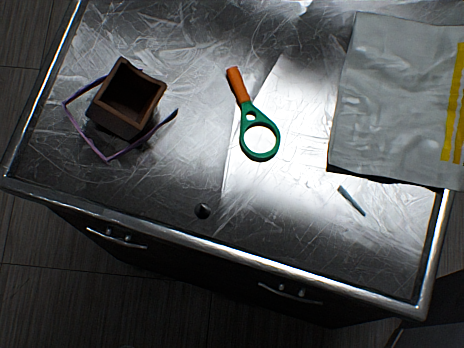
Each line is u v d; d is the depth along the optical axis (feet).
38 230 5.918
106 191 3.004
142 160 3.043
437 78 3.087
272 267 2.849
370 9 3.248
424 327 4.761
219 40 3.211
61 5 6.568
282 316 5.665
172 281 5.767
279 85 3.137
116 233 3.742
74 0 3.241
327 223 2.944
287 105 3.107
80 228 4.123
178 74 3.165
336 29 3.218
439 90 3.072
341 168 3.016
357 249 2.909
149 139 3.072
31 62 6.395
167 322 5.668
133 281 5.773
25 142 3.064
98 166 3.039
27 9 6.562
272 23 3.232
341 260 2.895
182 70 3.170
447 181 2.929
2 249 5.874
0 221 5.948
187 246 2.893
